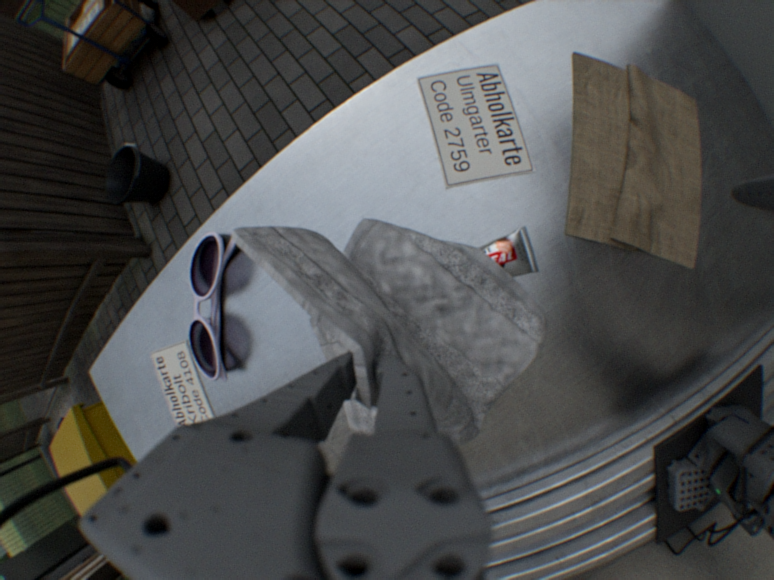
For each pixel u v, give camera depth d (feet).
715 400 0.569
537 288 0.741
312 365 0.867
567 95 0.671
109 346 1.057
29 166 2.379
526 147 0.709
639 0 0.551
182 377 0.968
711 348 0.641
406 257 0.713
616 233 0.668
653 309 0.680
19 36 1.826
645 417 0.703
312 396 0.262
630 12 0.573
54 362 4.380
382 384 0.280
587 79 0.647
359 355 0.321
